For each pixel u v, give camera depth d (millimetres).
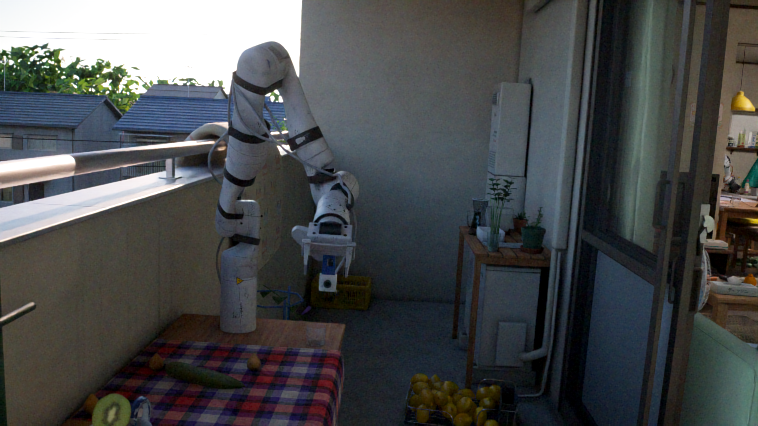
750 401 2114
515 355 3261
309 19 4653
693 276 2037
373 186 4806
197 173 2088
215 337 1627
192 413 1205
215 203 2135
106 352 1347
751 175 9056
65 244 1151
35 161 1149
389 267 4888
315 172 1454
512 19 4609
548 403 3189
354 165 4789
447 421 2897
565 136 3041
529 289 3257
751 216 6004
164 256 1674
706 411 2379
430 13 4621
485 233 3469
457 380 3427
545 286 3512
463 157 4756
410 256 4871
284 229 3553
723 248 5134
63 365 1163
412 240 4854
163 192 1606
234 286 1648
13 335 997
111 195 1471
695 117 1972
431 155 4762
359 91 4713
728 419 2218
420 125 4734
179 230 1784
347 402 3091
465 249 4851
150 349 1516
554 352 3239
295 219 3939
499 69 4660
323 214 1326
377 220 4841
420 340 4031
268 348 1569
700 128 1935
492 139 4380
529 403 3179
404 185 4798
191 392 1297
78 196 1427
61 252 1138
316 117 4749
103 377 1337
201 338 1614
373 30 4650
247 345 1582
